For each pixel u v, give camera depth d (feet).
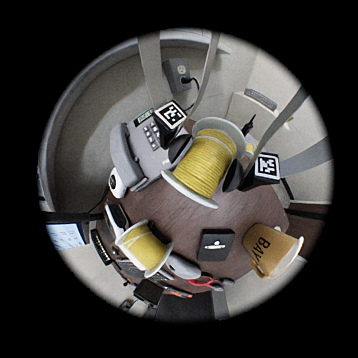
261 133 1.088
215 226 0.343
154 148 0.388
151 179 0.420
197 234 0.351
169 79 0.272
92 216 0.339
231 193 0.370
